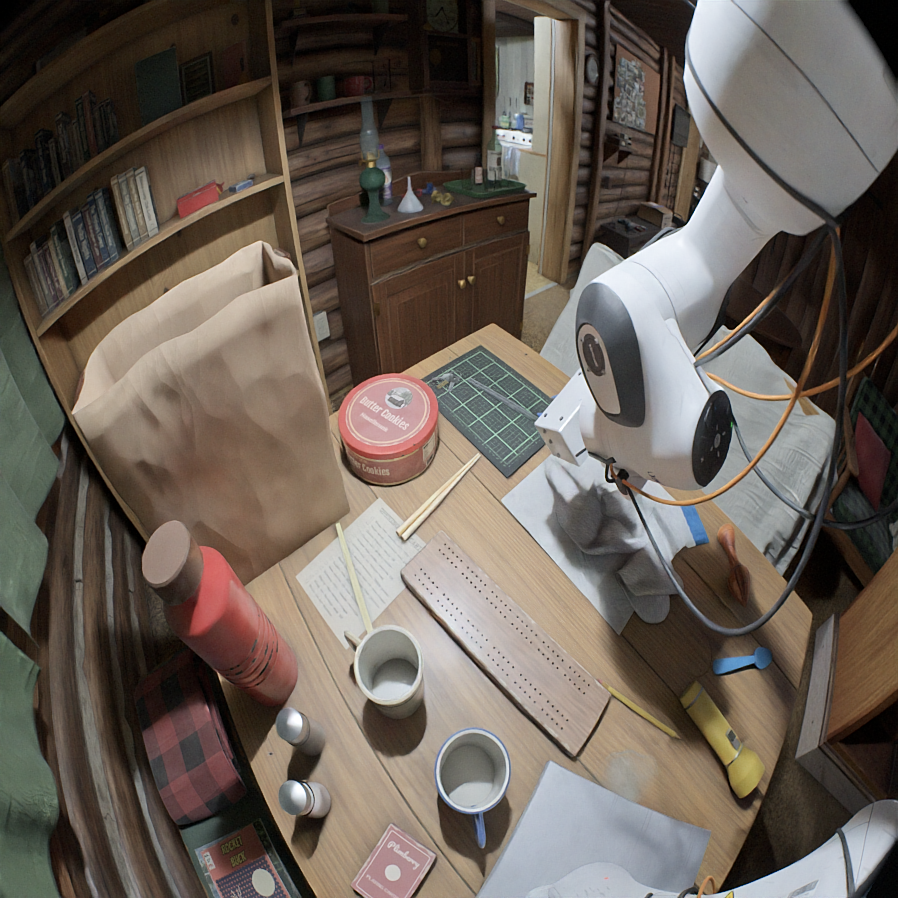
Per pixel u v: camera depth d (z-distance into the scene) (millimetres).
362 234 1202
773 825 531
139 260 975
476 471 674
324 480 556
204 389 359
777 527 647
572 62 1725
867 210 540
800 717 746
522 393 793
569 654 465
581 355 307
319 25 859
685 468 242
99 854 272
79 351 922
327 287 1682
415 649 404
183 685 626
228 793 532
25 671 269
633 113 2326
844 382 75
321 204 1426
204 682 673
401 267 1413
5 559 318
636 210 3216
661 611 477
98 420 275
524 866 289
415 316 1562
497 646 463
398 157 1550
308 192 1351
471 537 592
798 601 427
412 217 1293
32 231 553
